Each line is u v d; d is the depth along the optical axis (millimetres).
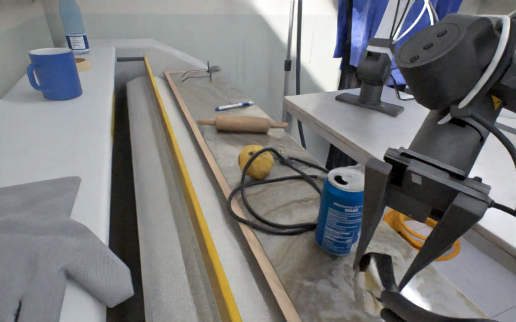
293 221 510
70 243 295
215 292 350
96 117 591
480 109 279
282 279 408
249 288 422
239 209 537
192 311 377
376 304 275
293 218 517
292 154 713
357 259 301
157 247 479
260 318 383
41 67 622
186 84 1166
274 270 425
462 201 225
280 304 380
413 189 269
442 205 262
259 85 1797
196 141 852
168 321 376
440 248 255
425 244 262
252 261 486
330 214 411
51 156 457
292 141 773
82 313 245
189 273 425
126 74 1225
